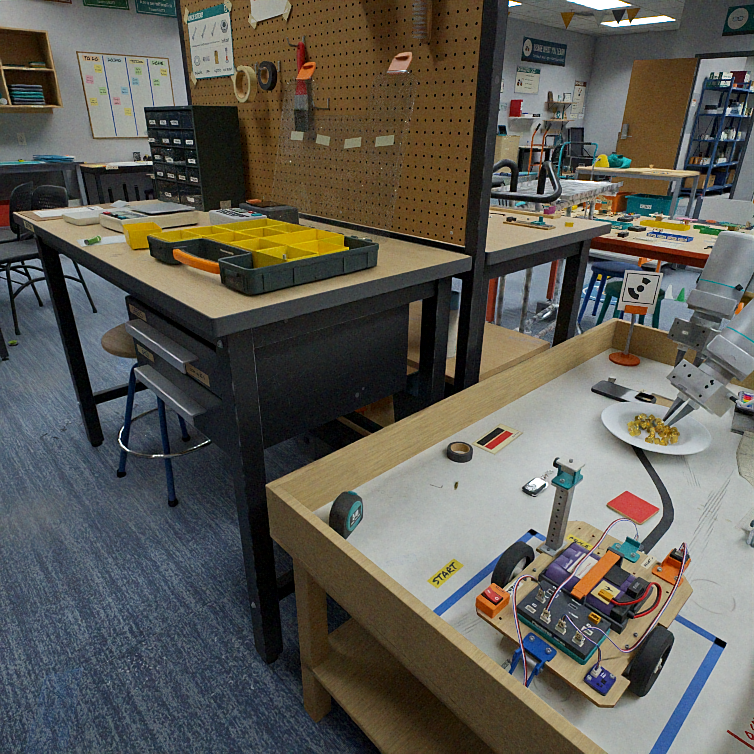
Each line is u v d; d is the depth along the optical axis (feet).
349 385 3.986
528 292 7.333
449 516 3.232
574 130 39.119
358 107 4.488
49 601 4.706
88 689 3.980
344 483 3.378
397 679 3.460
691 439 3.853
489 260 4.169
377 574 2.408
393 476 3.591
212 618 4.569
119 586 4.870
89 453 6.802
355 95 4.474
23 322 11.140
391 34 4.020
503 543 3.028
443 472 3.637
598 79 38.644
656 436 4.029
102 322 11.174
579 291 5.689
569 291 5.673
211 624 4.514
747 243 3.862
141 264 3.702
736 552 2.973
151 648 4.301
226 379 3.110
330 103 4.723
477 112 3.677
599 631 2.224
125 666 4.154
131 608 4.652
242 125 5.838
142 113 19.741
